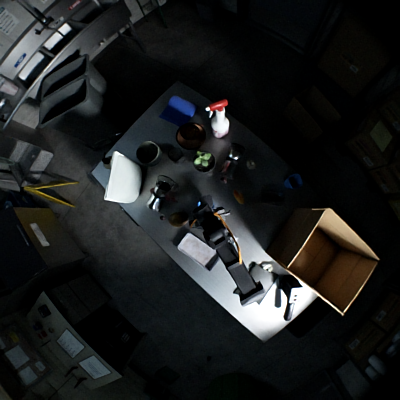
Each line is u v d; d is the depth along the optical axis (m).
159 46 1.986
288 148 1.645
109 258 2.045
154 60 1.993
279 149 1.668
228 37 1.782
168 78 1.943
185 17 1.917
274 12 1.333
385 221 1.325
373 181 1.278
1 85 1.259
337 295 0.582
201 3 1.650
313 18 1.049
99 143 1.936
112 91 1.666
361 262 0.551
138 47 2.056
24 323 1.412
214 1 1.555
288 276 0.802
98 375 1.241
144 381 1.796
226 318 1.741
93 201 2.107
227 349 1.718
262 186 0.877
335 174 1.516
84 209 2.134
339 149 1.461
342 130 1.483
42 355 1.277
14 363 0.987
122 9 1.252
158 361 1.891
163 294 1.898
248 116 1.740
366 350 0.930
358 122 1.245
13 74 1.413
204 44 1.852
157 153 0.917
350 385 0.936
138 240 1.971
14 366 0.963
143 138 1.022
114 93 1.713
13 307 1.304
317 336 1.477
